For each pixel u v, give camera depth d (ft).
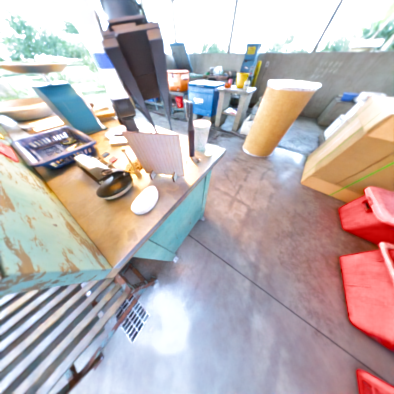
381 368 1.931
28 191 0.752
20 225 0.468
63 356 1.427
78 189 1.107
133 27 0.426
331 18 6.899
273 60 9.172
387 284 2.024
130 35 0.432
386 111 2.762
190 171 1.292
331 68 7.970
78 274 0.496
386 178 3.213
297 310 2.372
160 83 0.574
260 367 1.931
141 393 1.776
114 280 1.712
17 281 0.327
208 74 10.863
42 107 2.334
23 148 1.370
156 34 0.439
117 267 0.721
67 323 1.333
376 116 2.985
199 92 7.566
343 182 3.867
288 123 4.635
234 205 4.062
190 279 2.696
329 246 3.186
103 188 0.954
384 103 3.167
